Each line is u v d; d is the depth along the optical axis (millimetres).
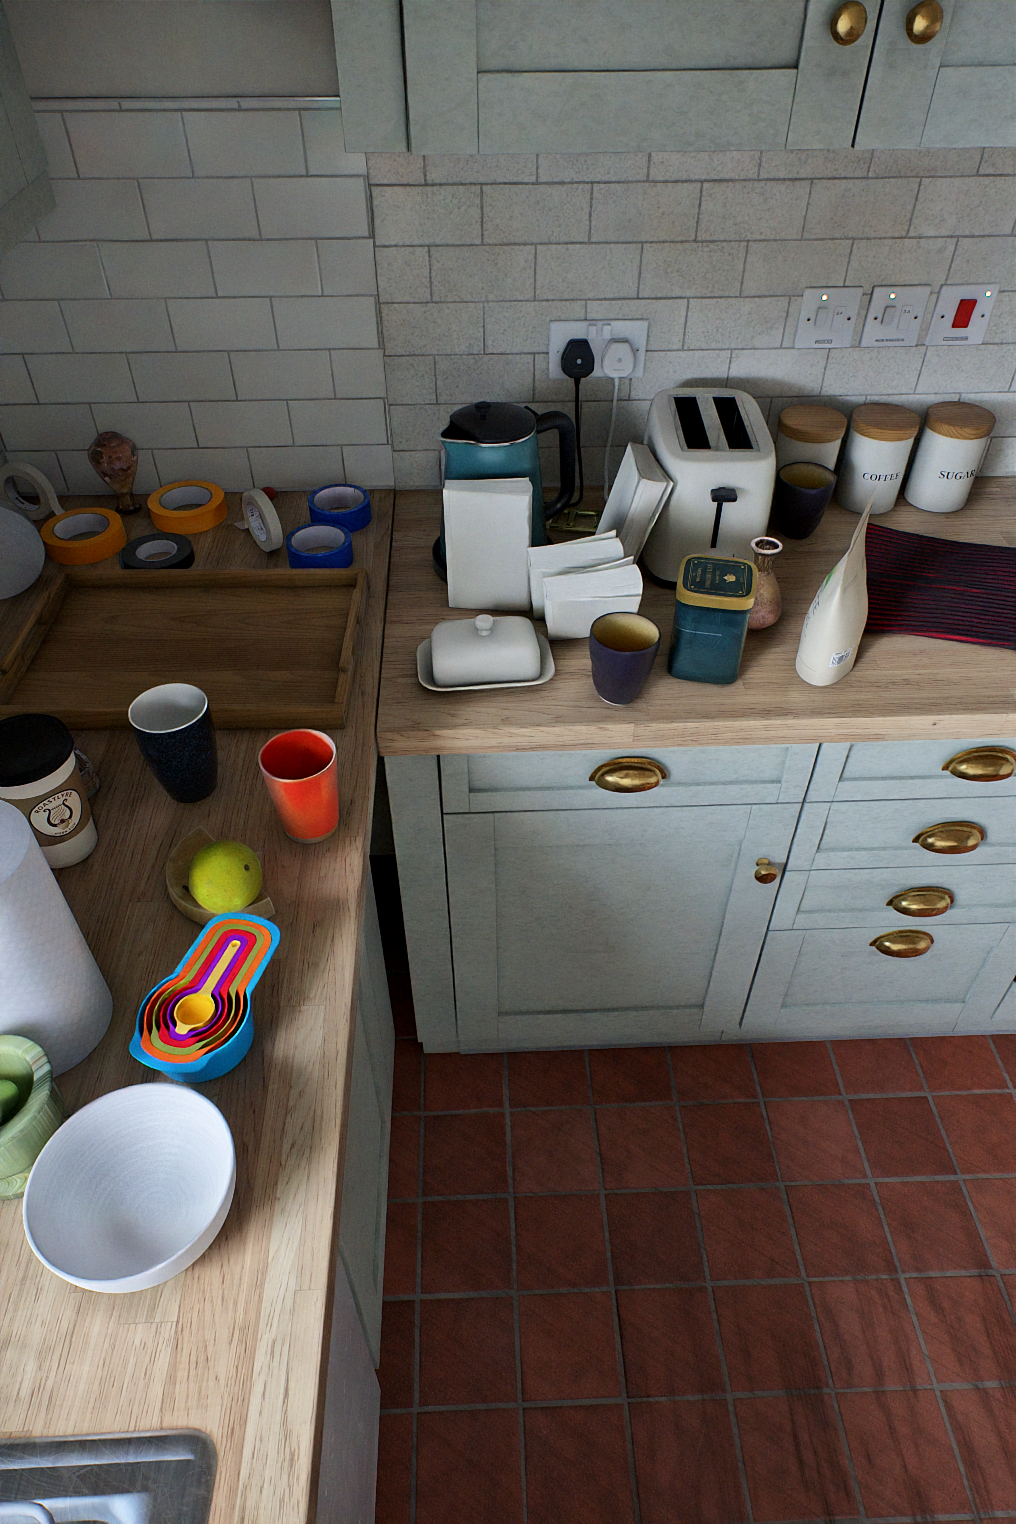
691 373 1534
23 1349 717
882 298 1460
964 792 1373
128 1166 799
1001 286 1465
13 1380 703
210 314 1446
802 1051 1908
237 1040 852
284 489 1635
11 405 1525
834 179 1360
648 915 1545
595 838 1406
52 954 803
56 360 1482
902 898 1517
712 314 1475
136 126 1285
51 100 1262
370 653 1316
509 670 1246
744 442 1377
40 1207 737
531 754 1301
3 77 912
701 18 977
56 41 1229
